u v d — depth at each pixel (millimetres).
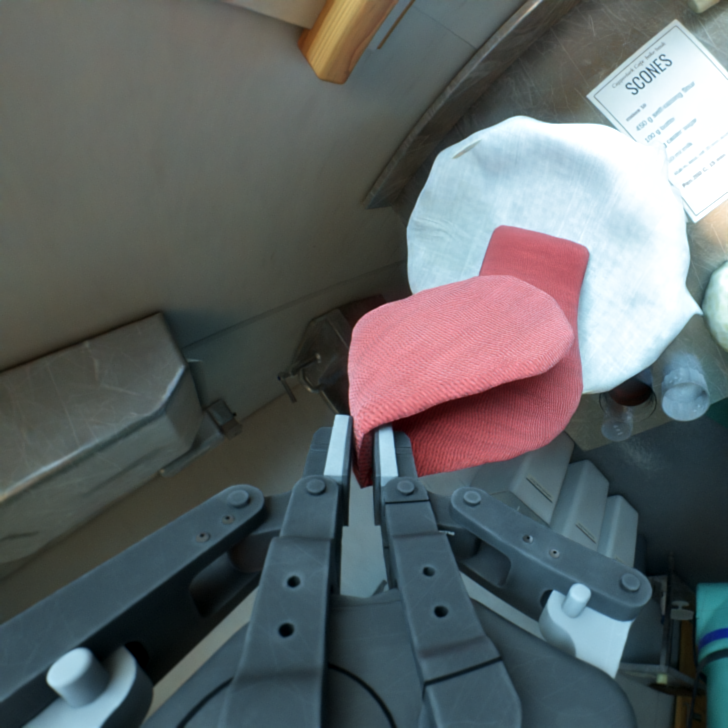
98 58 65
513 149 258
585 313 312
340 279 631
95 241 127
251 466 823
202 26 98
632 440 1602
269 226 314
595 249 284
